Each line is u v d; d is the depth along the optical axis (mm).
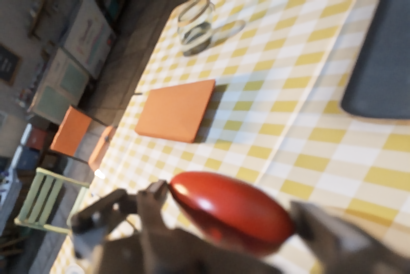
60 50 1629
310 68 208
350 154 164
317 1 224
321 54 204
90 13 1743
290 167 193
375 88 164
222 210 73
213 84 275
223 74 295
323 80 195
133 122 452
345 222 54
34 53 1968
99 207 79
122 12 2357
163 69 427
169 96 343
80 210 78
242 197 71
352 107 171
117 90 1719
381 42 171
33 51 1953
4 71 1812
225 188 77
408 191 136
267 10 272
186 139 283
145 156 377
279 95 223
